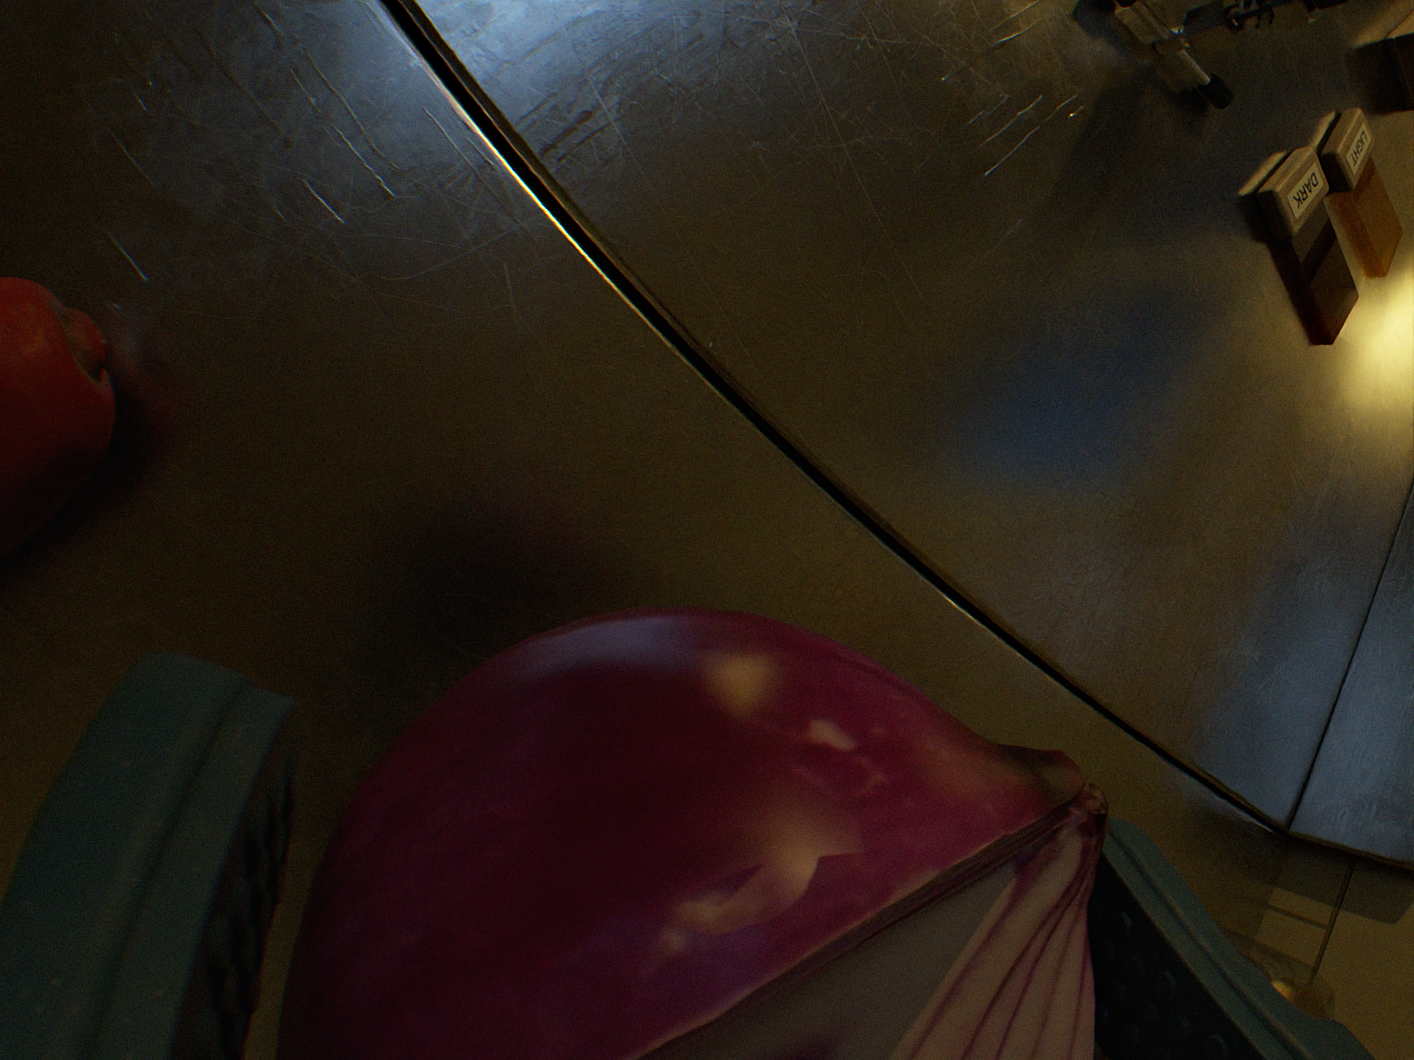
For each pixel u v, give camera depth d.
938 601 0.217
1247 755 0.376
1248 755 0.377
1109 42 0.263
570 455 0.122
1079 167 0.258
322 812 0.067
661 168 0.133
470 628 0.101
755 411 0.165
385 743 0.082
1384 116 0.491
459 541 0.100
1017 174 0.233
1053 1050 0.057
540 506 0.116
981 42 0.212
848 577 0.190
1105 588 0.284
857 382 0.190
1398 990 0.347
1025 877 0.061
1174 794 0.324
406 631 0.088
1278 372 0.387
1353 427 0.467
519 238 0.106
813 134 0.168
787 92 0.159
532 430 0.114
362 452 0.081
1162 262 0.303
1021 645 0.250
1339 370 0.447
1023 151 0.234
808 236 0.172
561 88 0.108
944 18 0.198
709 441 0.153
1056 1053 0.057
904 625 0.206
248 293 0.057
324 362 0.072
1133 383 0.293
